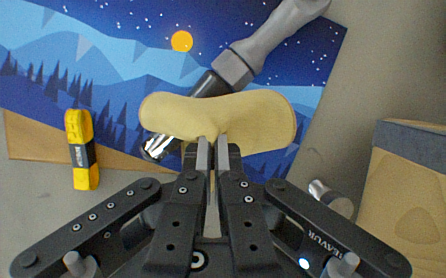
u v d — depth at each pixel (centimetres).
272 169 28.6
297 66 25.8
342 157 28.7
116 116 27.2
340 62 26.0
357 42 25.4
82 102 26.8
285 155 28.2
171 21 24.7
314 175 29.3
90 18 24.5
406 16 24.6
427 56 25.6
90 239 7.6
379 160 22.0
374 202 22.2
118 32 24.9
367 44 25.5
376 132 22.5
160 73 26.0
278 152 28.1
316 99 26.6
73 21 24.6
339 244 7.6
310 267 9.0
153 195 9.5
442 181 14.8
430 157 15.8
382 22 24.8
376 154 22.5
